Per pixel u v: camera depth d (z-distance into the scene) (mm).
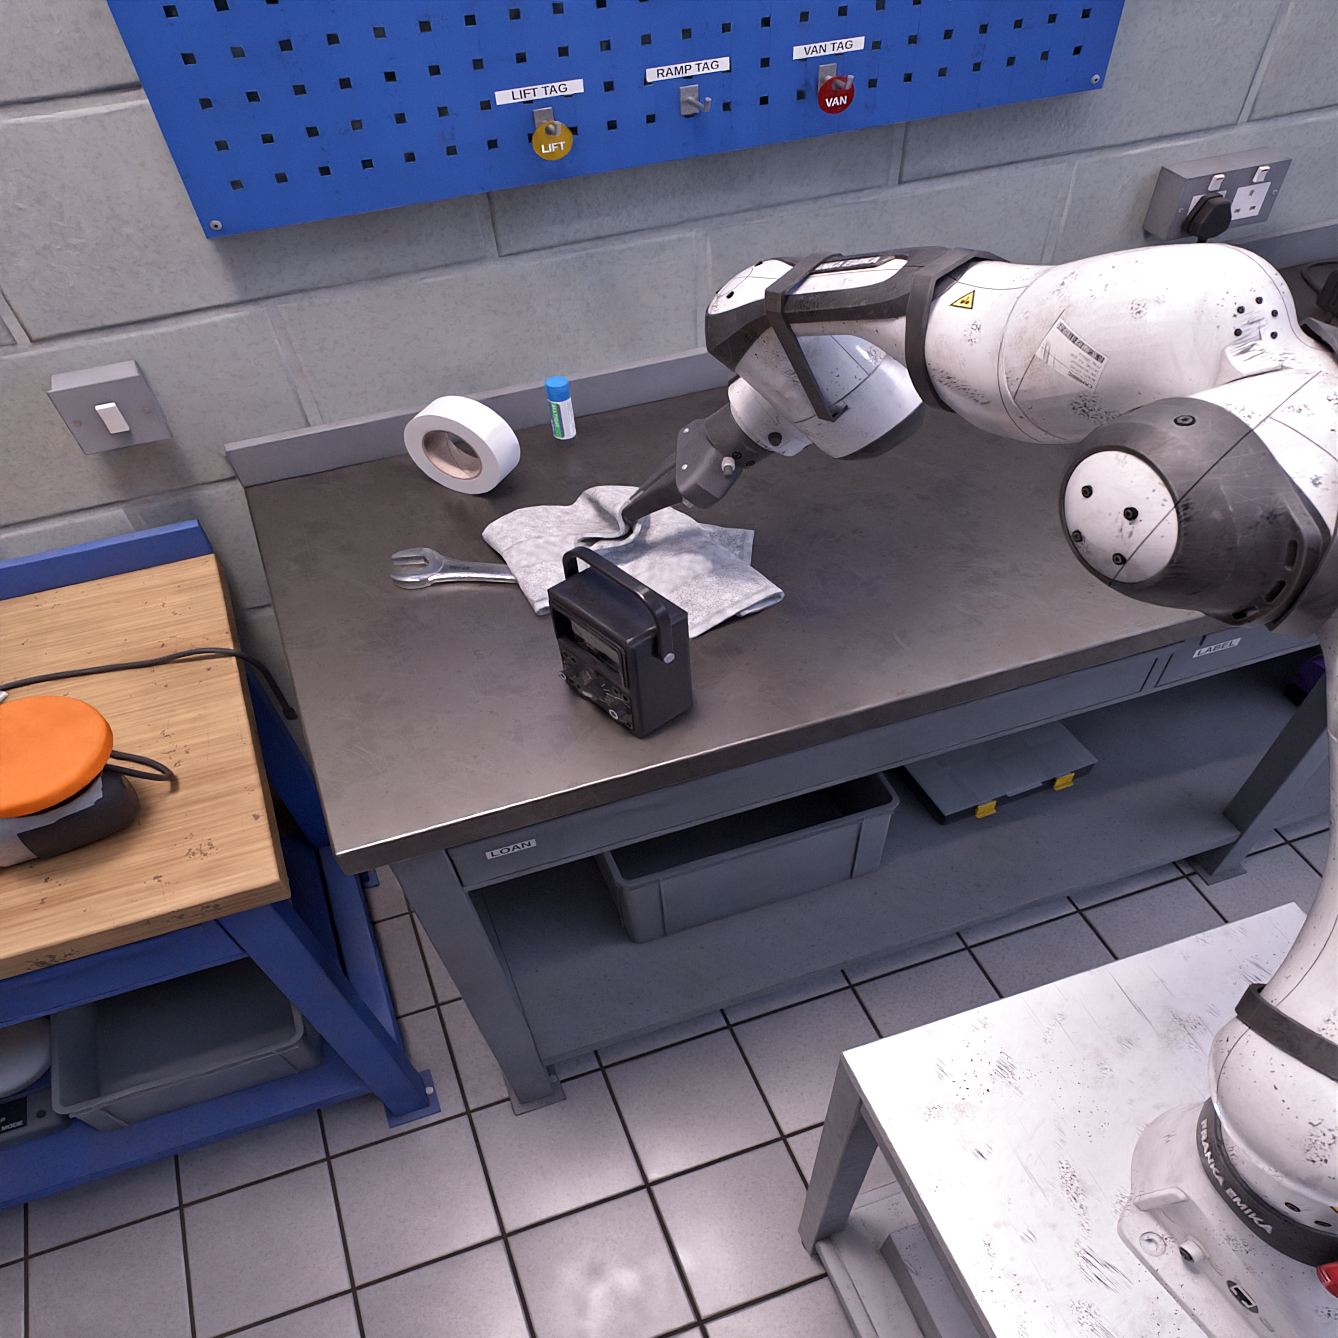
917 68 1115
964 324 620
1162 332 514
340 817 932
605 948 1623
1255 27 1237
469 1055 1676
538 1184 1541
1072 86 1187
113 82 926
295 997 1222
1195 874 1851
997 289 615
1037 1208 786
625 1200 1523
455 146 1056
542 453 1287
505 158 1051
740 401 934
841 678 1022
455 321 1200
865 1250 1338
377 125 991
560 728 992
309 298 1129
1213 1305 733
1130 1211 774
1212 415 462
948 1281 1225
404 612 1106
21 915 965
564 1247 1484
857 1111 894
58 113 931
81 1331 1435
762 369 806
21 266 1014
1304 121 1363
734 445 960
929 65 1116
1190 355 514
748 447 959
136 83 932
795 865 1583
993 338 602
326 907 1689
